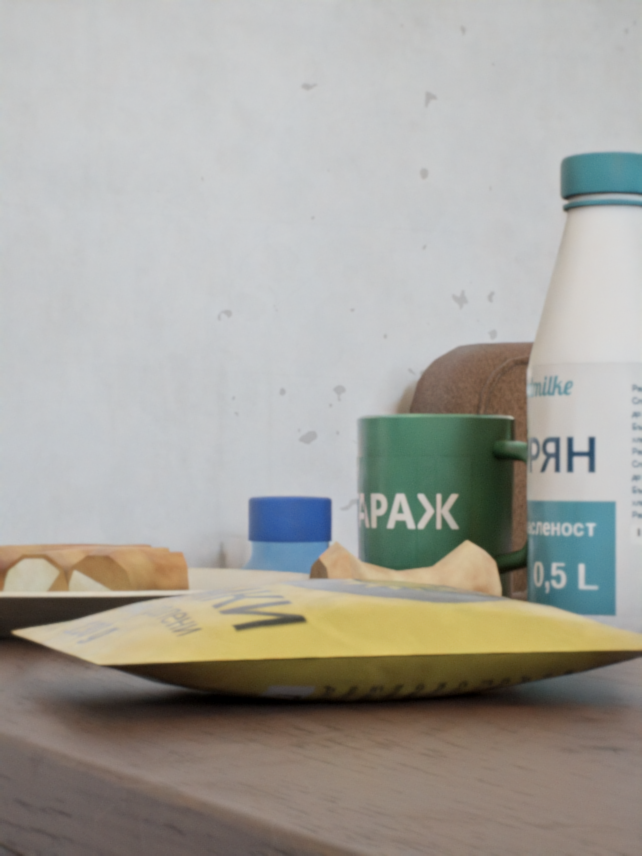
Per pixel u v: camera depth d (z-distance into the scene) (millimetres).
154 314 1528
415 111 1637
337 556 750
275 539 1371
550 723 544
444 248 1647
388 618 577
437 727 534
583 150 1712
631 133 1735
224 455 1552
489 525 992
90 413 1503
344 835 371
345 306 1604
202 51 1551
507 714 564
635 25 1739
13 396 1476
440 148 1647
